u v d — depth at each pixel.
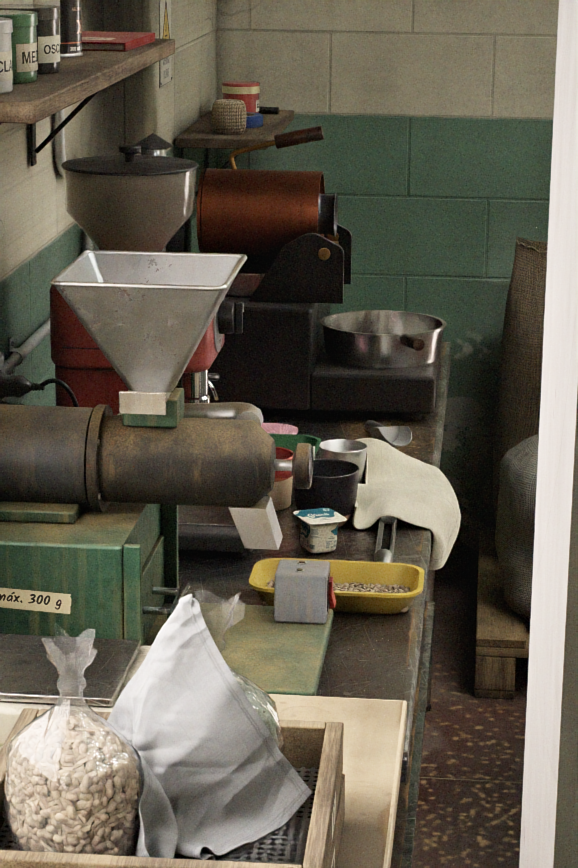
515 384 4.803
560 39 0.083
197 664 1.707
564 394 0.066
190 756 1.699
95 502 2.364
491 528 5.222
